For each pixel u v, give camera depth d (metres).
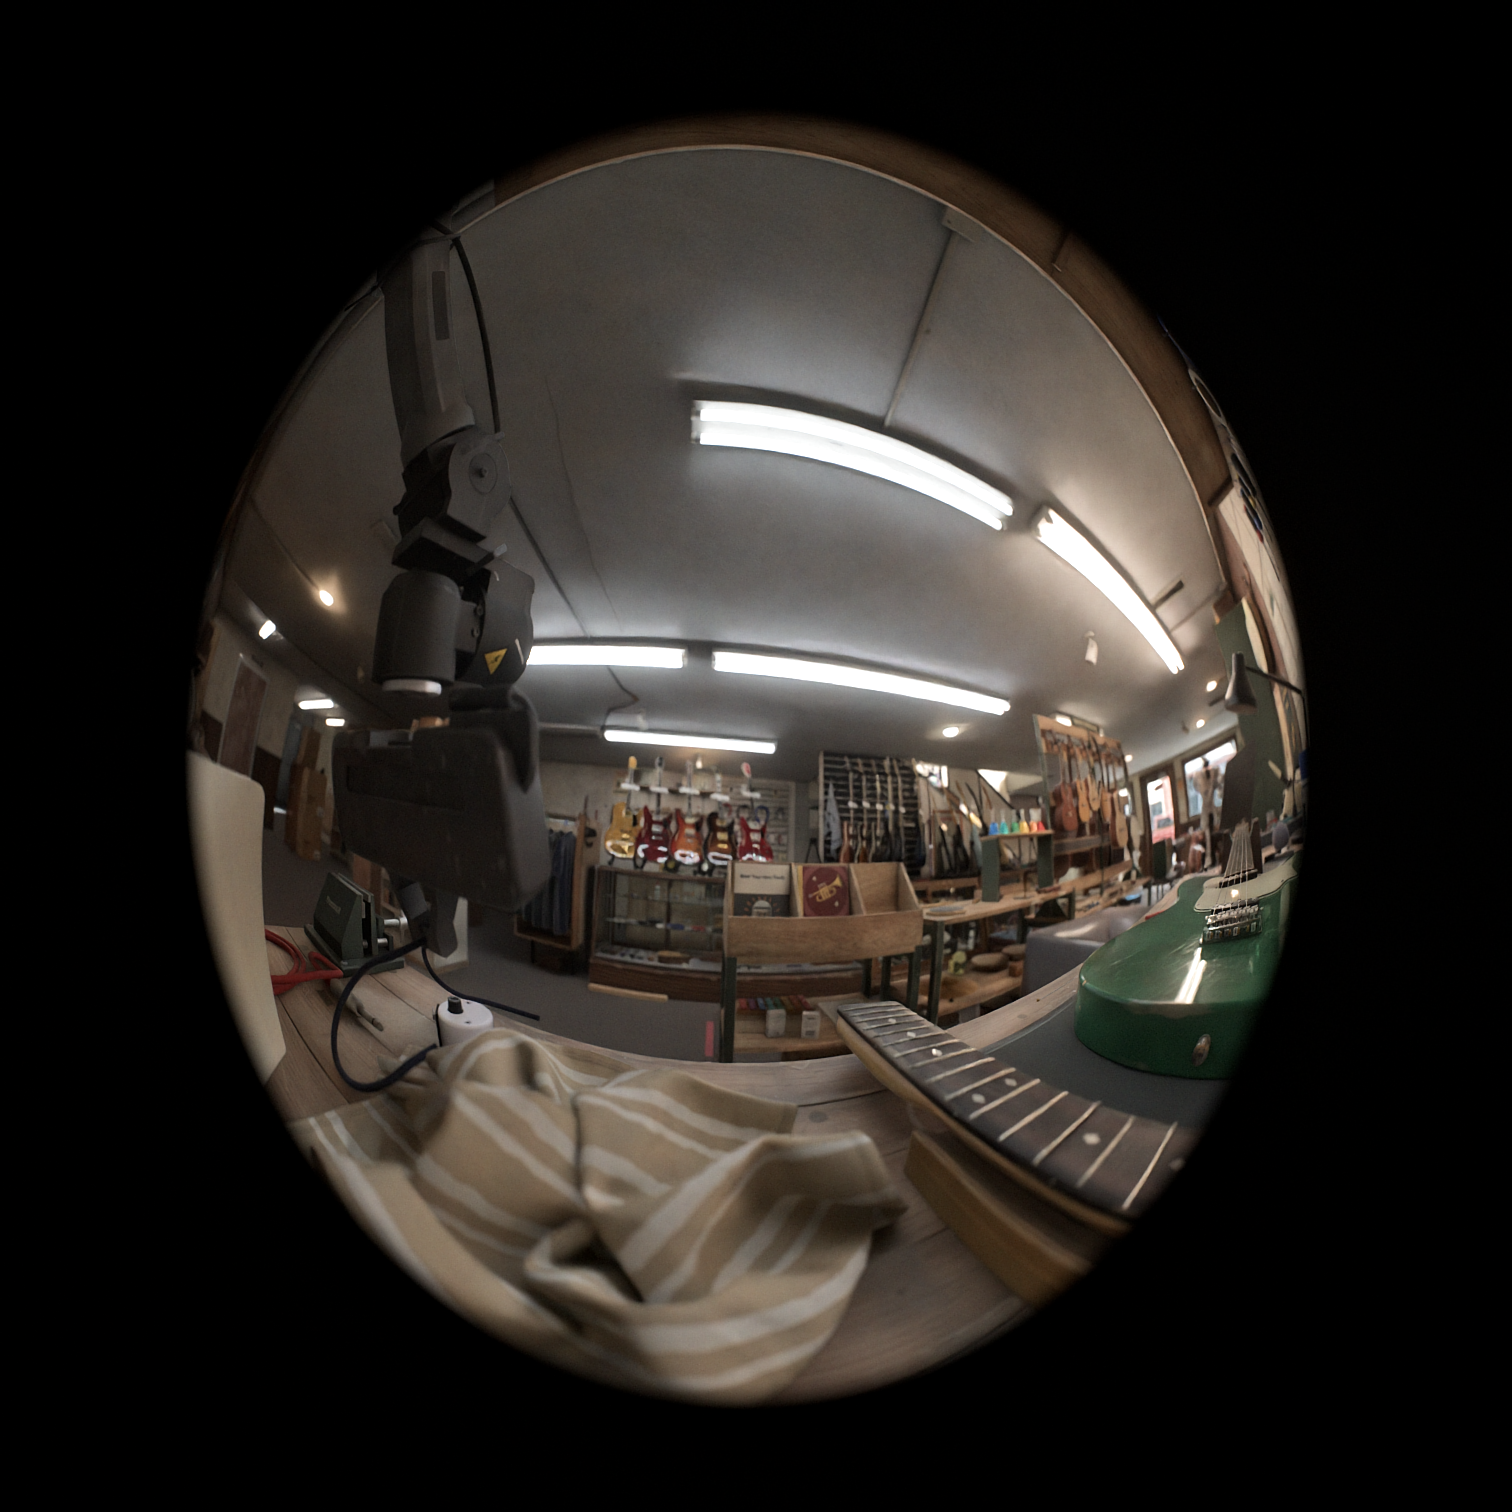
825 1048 1.107
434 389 0.064
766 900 1.296
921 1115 0.126
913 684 2.143
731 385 0.701
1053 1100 0.058
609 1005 2.092
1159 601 0.778
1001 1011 0.228
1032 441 0.591
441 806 0.116
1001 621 1.493
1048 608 1.280
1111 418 0.295
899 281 0.313
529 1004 1.715
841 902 1.317
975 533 1.054
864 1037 0.179
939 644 1.804
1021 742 3.042
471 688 0.126
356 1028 0.067
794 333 0.533
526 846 0.128
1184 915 0.098
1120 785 3.754
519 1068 0.111
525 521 1.092
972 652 1.810
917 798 3.654
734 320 0.505
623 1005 2.149
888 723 2.933
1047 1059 0.120
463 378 0.425
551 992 2.027
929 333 0.430
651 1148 0.086
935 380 0.564
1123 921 0.787
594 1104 0.089
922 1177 0.072
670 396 0.726
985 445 0.697
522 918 2.501
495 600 0.168
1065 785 1.584
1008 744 3.135
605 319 0.447
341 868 2.165
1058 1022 0.157
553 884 2.491
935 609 1.541
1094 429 0.387
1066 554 0.866
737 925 1.124
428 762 0.113
